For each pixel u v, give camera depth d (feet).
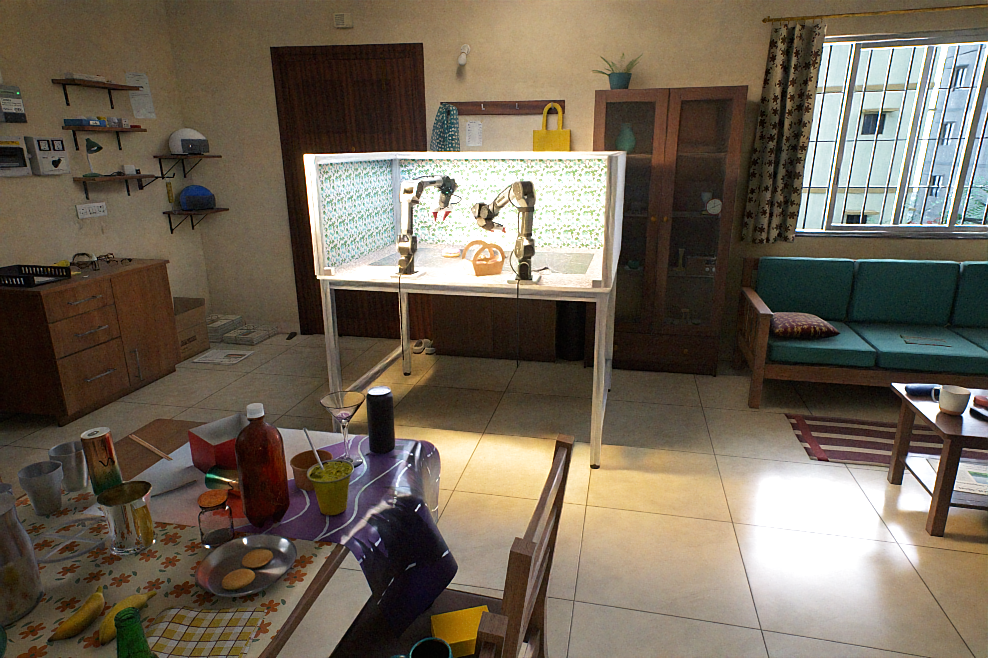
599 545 8.077
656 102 12.435
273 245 16.460
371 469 5.041
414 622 4.808
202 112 15.817
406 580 4.485
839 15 12.317
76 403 11.607
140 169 14.708
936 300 12.736
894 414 11.941
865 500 9.115
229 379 13.811
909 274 12.694
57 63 12.590
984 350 11.558
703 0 12.883
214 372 14.238
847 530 8.420
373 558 4.259
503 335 14.608
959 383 11.334
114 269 12.543
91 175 12.984
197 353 15.432
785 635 6.653
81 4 13.067
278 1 14.655
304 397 12.805
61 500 4.670
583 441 10.860
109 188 13.890
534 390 13.098
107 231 13.891
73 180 13.004
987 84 12.522
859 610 7.017
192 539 4.189
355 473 4.981
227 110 15.665
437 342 15.010
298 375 14.019
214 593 3.594
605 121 12.739
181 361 14.198
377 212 12.202
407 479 4.911
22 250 12.051
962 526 8.541
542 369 14.309
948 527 8.515
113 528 3.993
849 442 10.807
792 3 12.594
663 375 13.916
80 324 11.587
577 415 11.892
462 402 12.509
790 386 13.282
